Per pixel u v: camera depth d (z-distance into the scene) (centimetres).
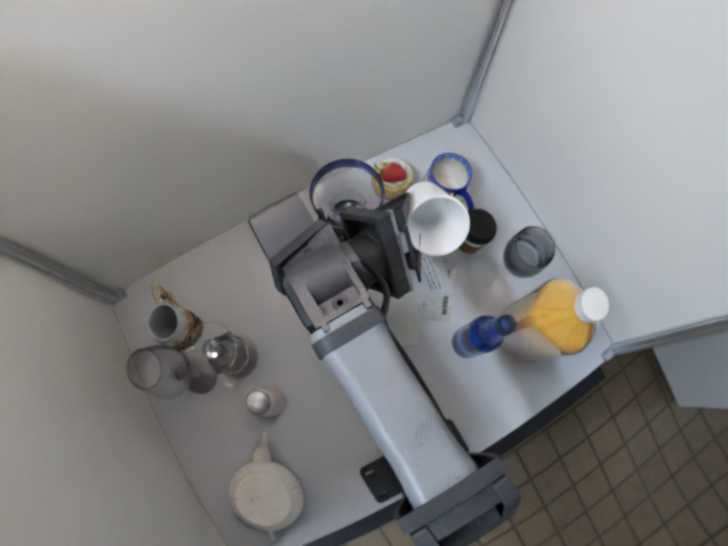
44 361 46.1
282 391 74.4
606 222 64.3
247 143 61.6
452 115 87.4
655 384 159.3
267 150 66.1
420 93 73.3
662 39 37.4
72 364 52.9
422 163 86.8
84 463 43.3
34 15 27.0
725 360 115.4
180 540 53.1
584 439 153.9
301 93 57.6
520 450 153.2
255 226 41.3
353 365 32.7
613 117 51.4
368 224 48.9
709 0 32.0
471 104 82.3
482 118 84.6
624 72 45.0
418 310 78.6
